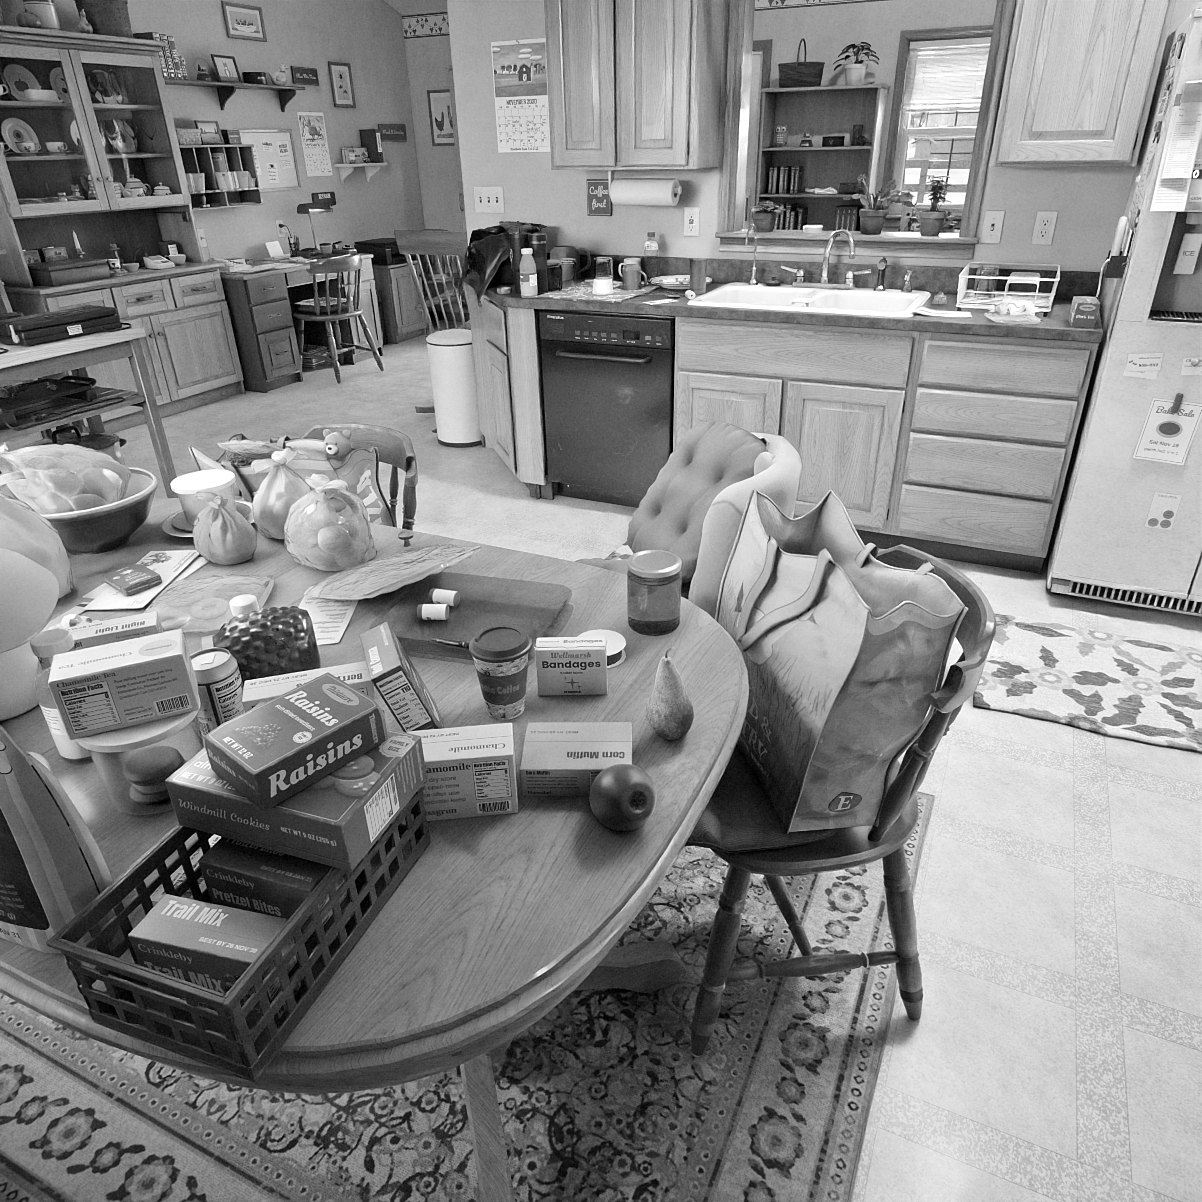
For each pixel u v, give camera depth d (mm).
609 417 3638
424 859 955
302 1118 1466
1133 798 2146
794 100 6146
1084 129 2774
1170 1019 1610
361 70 6838
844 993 1662
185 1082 1526
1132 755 2294
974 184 3231
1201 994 1655
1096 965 1717
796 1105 1471
